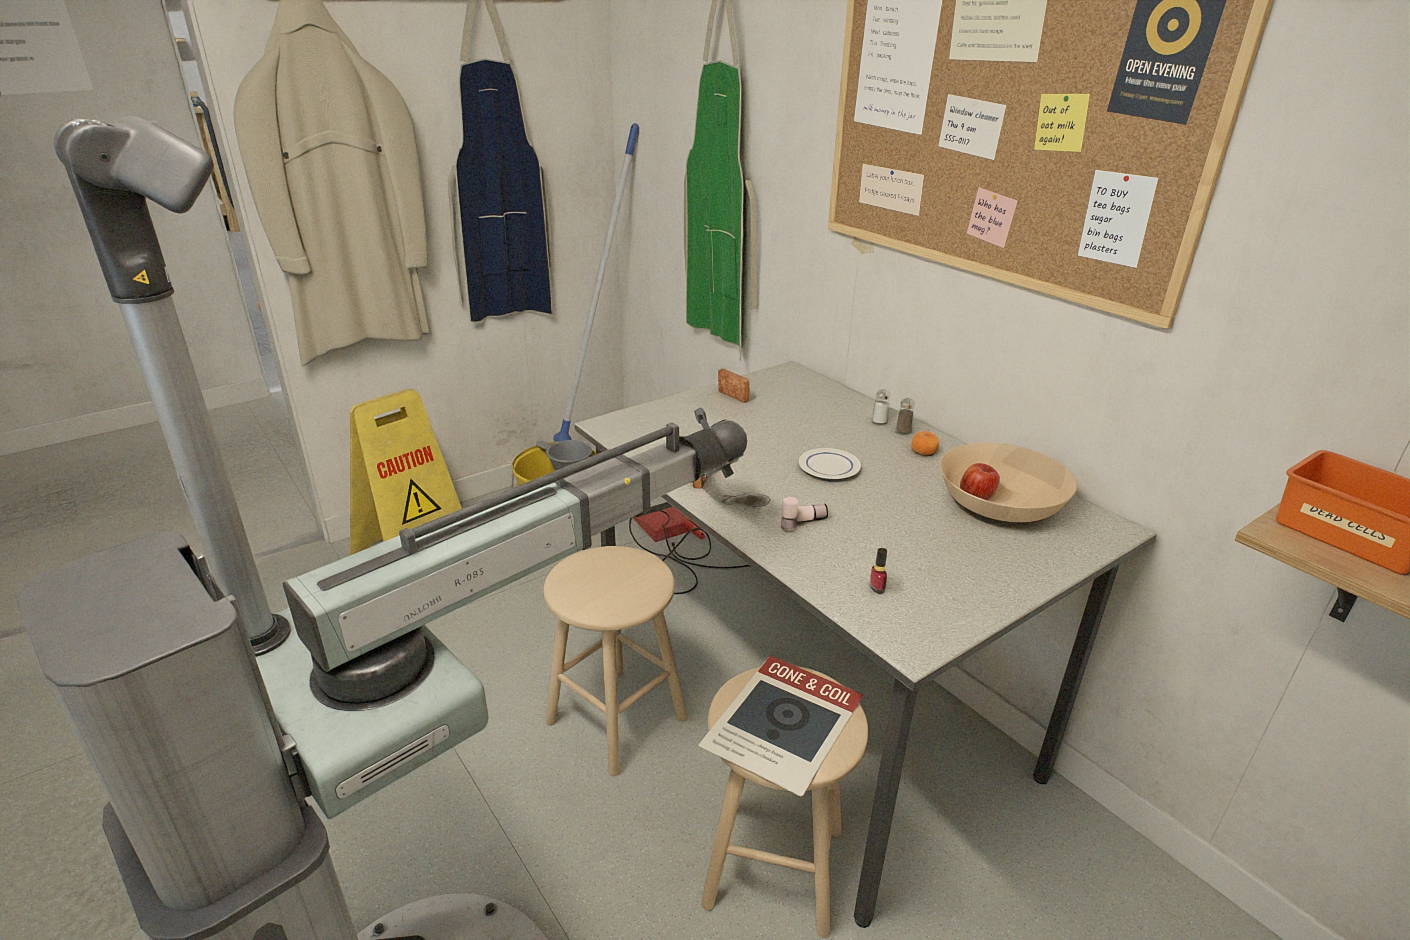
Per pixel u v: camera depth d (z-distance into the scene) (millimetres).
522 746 2123
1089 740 1980
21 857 1836
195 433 1005
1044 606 1484
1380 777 1482
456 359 2893
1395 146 1218
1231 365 1485
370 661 1073
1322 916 1641
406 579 1066
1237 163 1387
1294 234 1351
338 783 1006
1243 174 1385
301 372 2602
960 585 1516
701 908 1754
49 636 830
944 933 1714
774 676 1700
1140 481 1688
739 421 2084
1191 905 1773
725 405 2164
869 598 1480
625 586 1957
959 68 1736
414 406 2536
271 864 995
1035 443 1863
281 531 2946
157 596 887
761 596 2663
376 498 2492
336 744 1021
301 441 2688
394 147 2381
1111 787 1952
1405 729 1427
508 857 1851
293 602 1035
